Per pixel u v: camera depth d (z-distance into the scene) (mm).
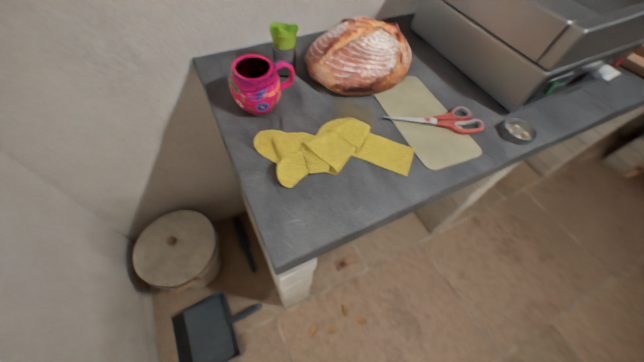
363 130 548
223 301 1156
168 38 618
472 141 567
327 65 589
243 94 510
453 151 549
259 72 581
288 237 431
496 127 599
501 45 575
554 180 1633
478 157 547
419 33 756
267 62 535
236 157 510
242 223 1345
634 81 724
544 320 1199
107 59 598
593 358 1135
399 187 496
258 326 1118
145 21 575
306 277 862
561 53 491
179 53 654
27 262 612
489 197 1536
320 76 605
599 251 1397
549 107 648
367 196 481
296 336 1105
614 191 1615
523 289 1266
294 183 478
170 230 1018
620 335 1190
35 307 592
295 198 470
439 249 1348
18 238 611
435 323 1162
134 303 993
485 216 1467
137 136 779
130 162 838
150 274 938
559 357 1127
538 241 1405
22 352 534
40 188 733
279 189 478
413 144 552
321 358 1069
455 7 638
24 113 612
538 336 1163
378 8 804
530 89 554
